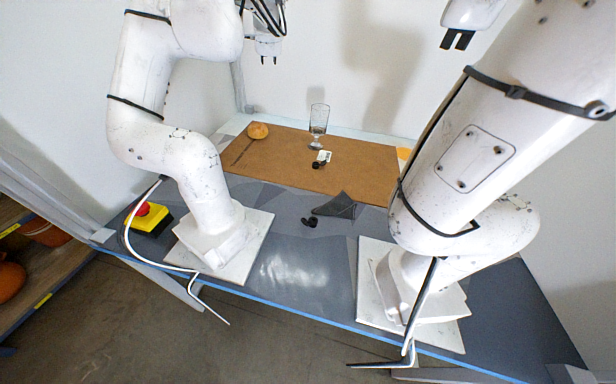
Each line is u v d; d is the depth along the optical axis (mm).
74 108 386
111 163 474
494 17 253
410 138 898
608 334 333
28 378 830
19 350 890
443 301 331
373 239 496
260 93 930
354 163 734
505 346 363
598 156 397
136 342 934
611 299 338
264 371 889
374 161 751
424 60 690
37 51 326
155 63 303
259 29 449
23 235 1078
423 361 947
